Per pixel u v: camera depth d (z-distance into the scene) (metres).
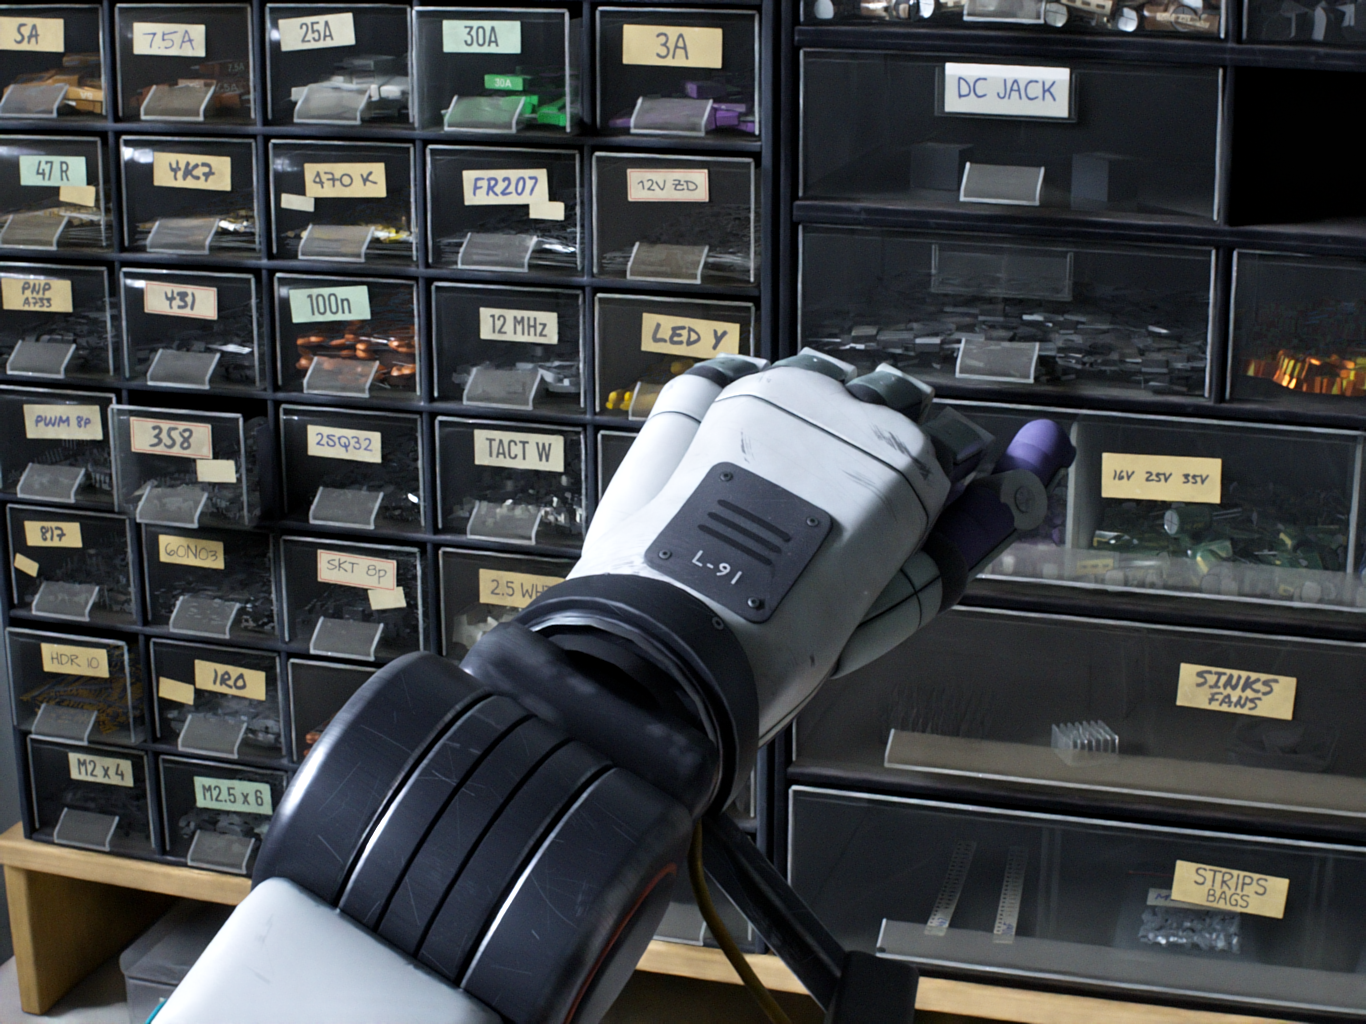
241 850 0.992
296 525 0.934
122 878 1.002
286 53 0.906
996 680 0.988
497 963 0.455
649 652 0.525
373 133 0.880
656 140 0.847
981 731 0.901
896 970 0.520
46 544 0.975
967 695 0.971
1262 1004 0.867
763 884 0.531
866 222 0.832
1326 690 0.972
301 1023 0.440
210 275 0.913
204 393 0.931
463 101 0.879
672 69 0.938
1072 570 0.855
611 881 0.458
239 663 1.038
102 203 0.970
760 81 0.945
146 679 0.976
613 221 0.886
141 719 0.992
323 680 0.986
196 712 0.981
